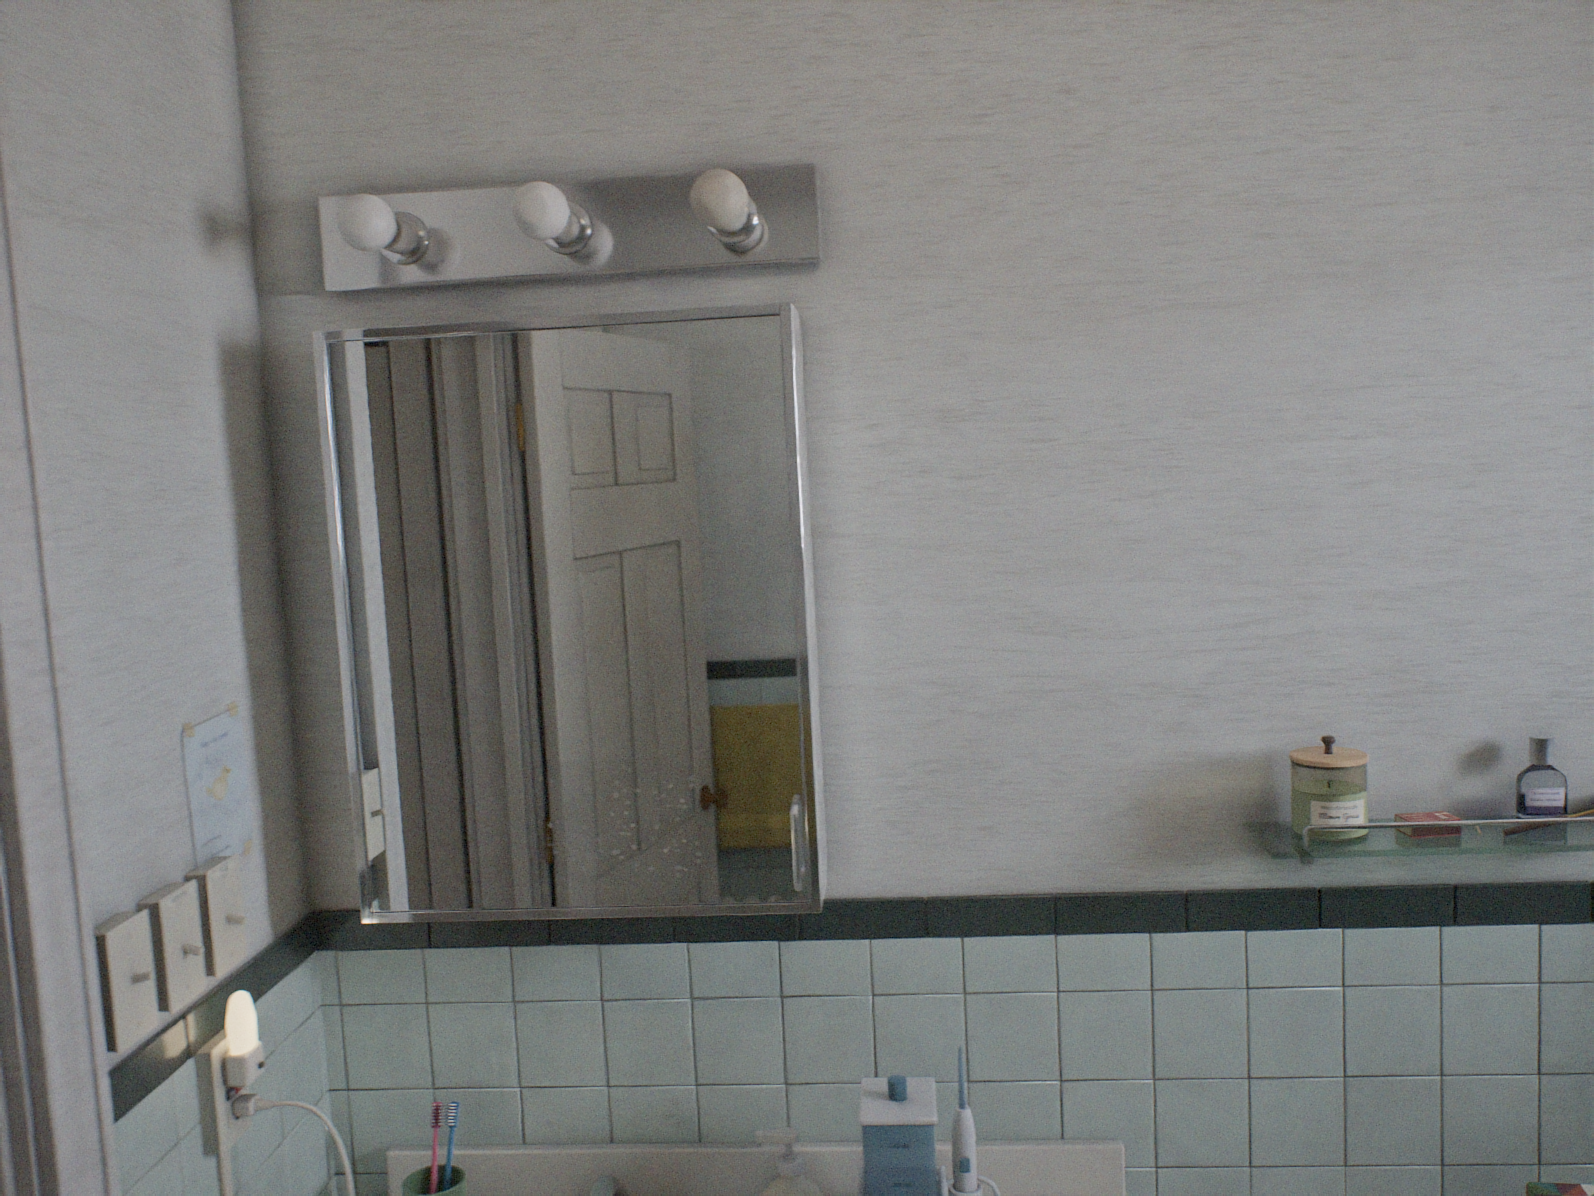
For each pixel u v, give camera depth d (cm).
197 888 144.8
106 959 126.6
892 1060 170.1
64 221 128.9
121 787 134.2
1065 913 166.2
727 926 169.7
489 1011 173.6
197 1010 144.7
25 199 123.2
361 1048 175.5
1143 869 165.8
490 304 165.1
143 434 140.8
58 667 120.9
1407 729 161.6
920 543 163.9
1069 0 156.3
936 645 165.0
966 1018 168.9
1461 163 154.8
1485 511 158.4
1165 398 160.0
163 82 147.6
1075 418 161.0
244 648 160.3
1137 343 159.6
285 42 163.8
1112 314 159.5
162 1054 137.7
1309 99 155.4
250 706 161.1
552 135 162.5
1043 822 166.2
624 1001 172.1
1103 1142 167.6
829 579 165.2
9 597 115.5
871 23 158.3
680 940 170.3
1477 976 163.3
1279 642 161.8
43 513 119.7
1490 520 158.5
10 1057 117.7
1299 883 164.5
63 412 127.4
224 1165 148.0
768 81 159.9
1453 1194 166.2
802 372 161.1
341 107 164.1
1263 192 156.8
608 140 162.0
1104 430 160.9
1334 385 158.3
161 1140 137.5
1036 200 158.9
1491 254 155.5
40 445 119.7
